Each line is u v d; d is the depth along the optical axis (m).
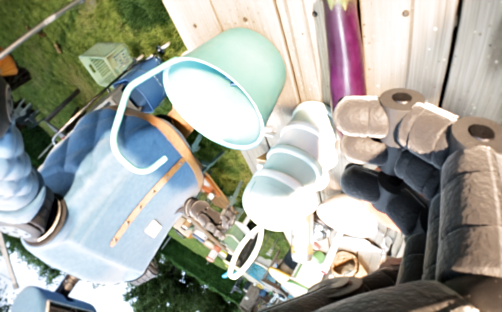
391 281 0.091
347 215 0.559
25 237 0.415
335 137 0.381
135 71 1.672
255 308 19.025
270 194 0.304
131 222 0.607
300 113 0.385
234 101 0.437
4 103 0.200
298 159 0.332
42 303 0.452
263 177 0.322
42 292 0.473
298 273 1.005
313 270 0.995
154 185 0.636
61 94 4.588
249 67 0.298
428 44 0.232
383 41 0.258
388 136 0.083
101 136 0.574
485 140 0.055
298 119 0.375
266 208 0.303
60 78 3.733
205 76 0.411
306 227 0.635
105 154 0.533
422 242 0.084
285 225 0.312
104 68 2.393
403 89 0.082
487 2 0.171
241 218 4.293
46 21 1.573
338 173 0.501
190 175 0.730
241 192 3.432
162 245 26.474
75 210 0.497
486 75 0.217
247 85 0.288
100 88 3.108
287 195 0.304
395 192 0.100
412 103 0.075
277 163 0.333
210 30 0.377
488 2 0.171
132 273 0.728
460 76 0.235
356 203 0.466
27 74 4.839
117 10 1.723
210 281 22.238
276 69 0.334
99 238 0.527
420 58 0.248
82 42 2.401
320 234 0.666
